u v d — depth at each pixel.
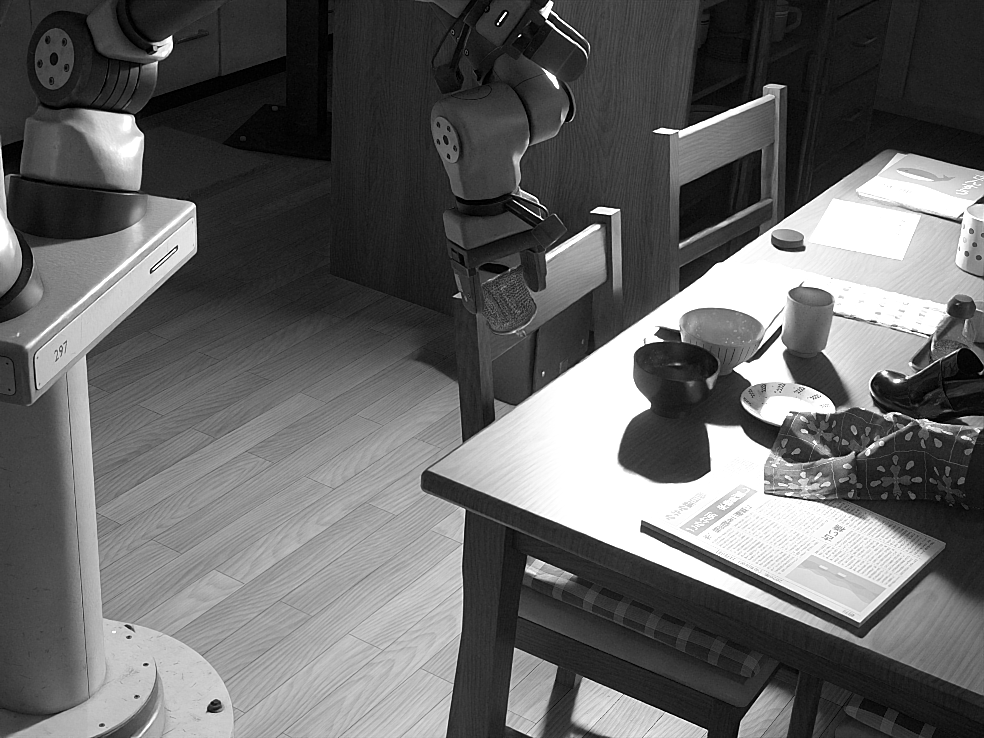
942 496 1.822
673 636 1.989
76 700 2.272
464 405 2.017
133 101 2.109
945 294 2.379
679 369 2.033
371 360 3.585
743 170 3.674
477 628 1.943
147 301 3.782
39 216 2.047
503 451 1.887
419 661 2.638
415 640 2.688
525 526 1.776
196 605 2.736
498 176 1.655
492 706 1.991
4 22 4.272
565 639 2.073
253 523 2.971
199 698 2.450
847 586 1.671
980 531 1.796
